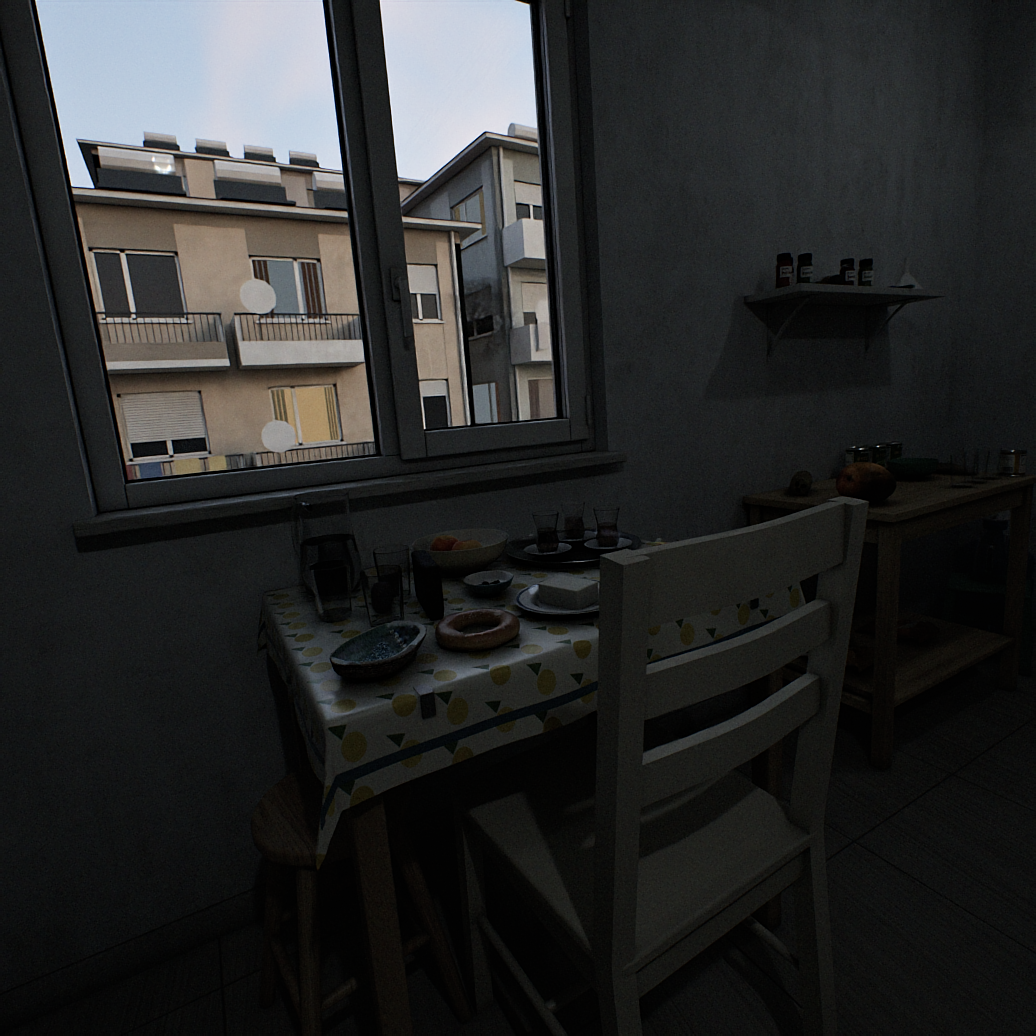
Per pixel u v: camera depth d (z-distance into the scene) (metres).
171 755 1.216
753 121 1.786
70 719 1.123
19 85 1.021
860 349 2.179
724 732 0.689
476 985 1.077
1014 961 1.114
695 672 0.638
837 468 2.198
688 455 1.821
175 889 1.251
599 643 0.593
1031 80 2.251
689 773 0.672
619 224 1.595
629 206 1.603
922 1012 1.037
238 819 1.296
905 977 1.100
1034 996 1.050
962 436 2.614
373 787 0.717
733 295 1.832
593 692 0.872
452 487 1.449
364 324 1.381
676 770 0.662
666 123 1.630
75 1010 1.156
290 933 1.293
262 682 1.286
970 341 2.550
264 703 1.293
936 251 2.343
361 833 0.742
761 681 1.122
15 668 1.073
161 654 1.184
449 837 1.548
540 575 1.214
